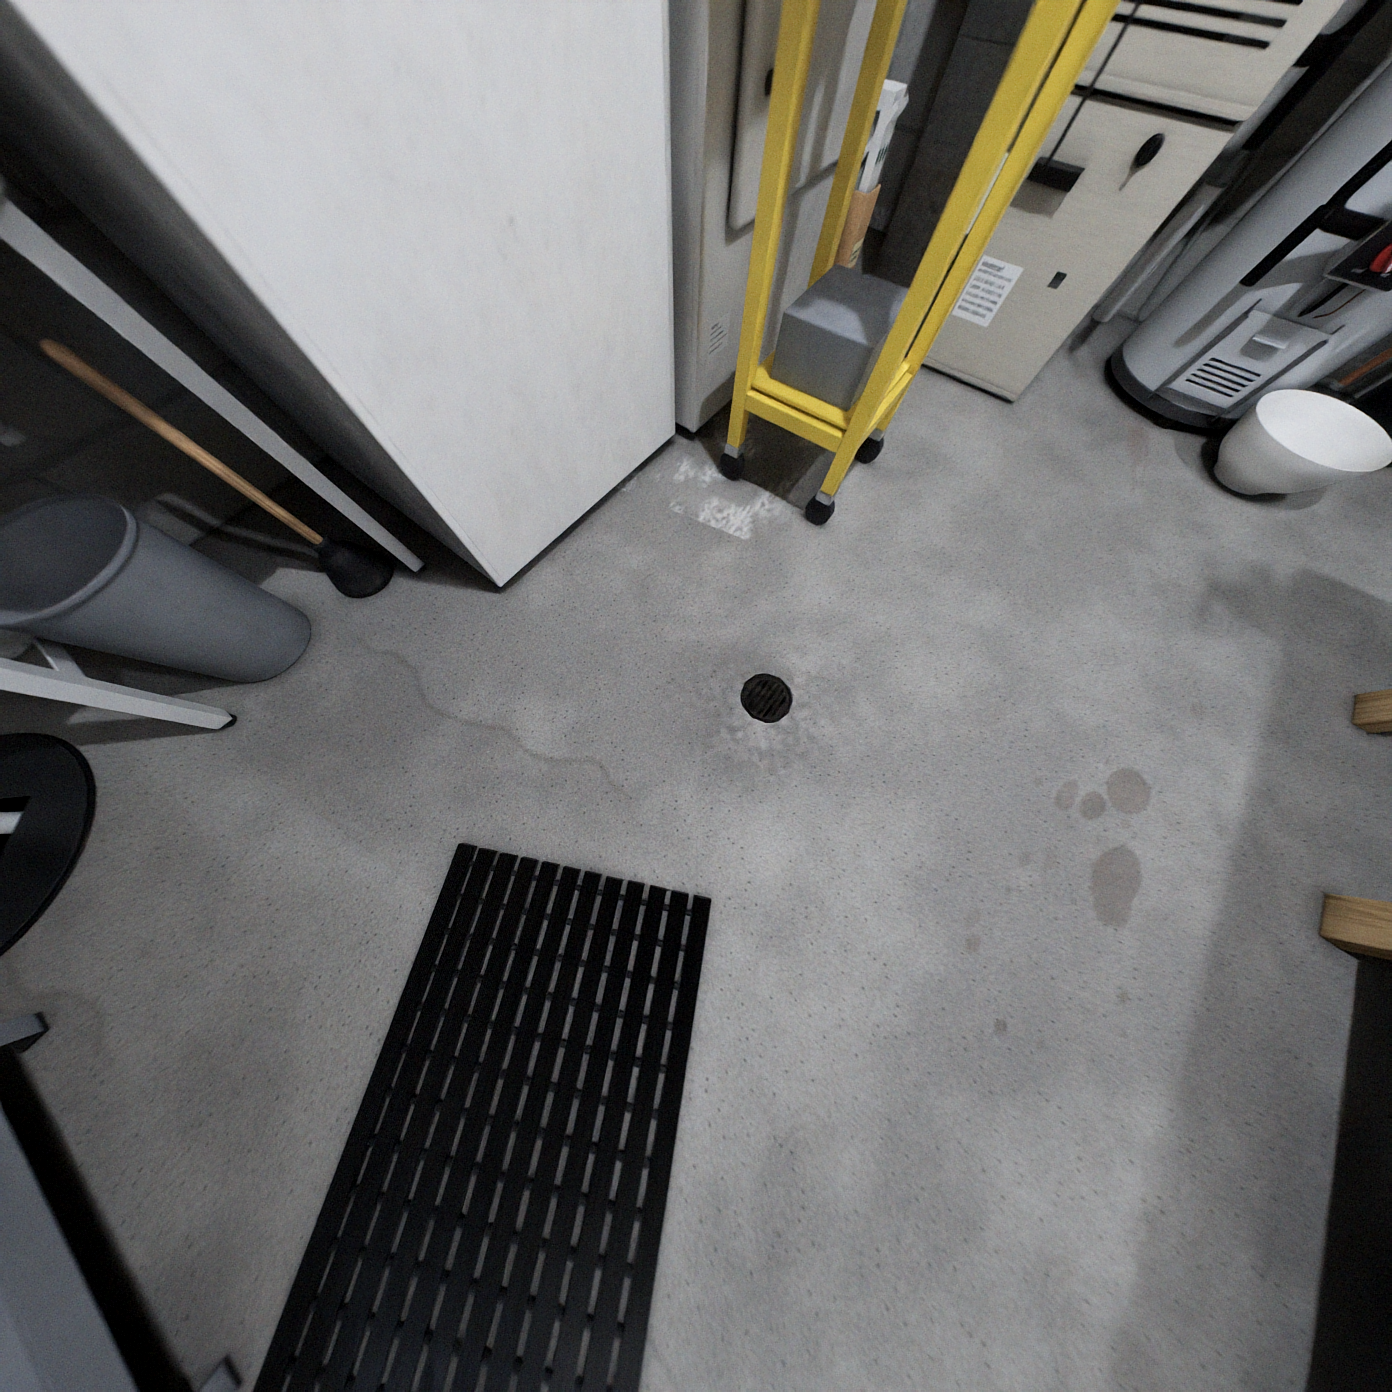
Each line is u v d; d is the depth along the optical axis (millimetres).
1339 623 774
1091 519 870
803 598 792
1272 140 856
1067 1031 537
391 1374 419
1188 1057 527
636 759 672
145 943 572
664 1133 489
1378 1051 530
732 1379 426
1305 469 780
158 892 596
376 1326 431
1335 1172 486
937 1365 430
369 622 769
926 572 816
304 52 278
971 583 807
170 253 394
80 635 499
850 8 544
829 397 670
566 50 385
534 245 463
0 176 304
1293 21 526
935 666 738
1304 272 726
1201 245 998
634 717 700
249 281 317
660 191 545
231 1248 460
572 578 809
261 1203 474
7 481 629
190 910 587
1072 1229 468
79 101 248
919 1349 434
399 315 404
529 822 634
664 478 912
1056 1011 545
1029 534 854
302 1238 464
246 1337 436
